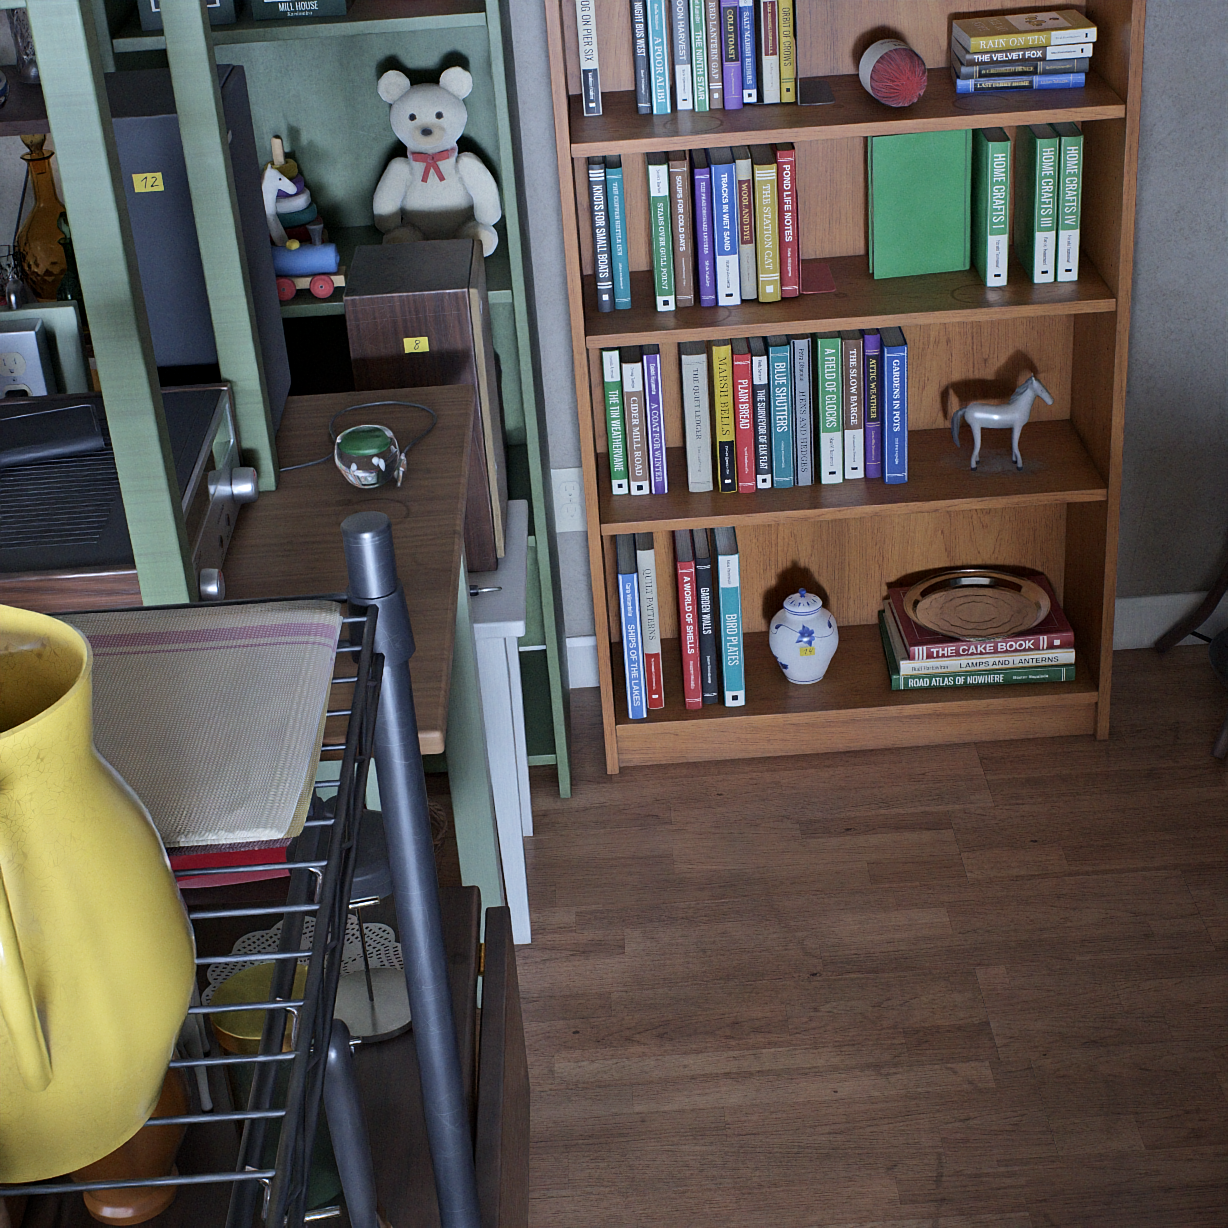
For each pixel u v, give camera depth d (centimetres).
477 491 279.2
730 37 296.1
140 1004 68.8
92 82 160.0
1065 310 304.0
